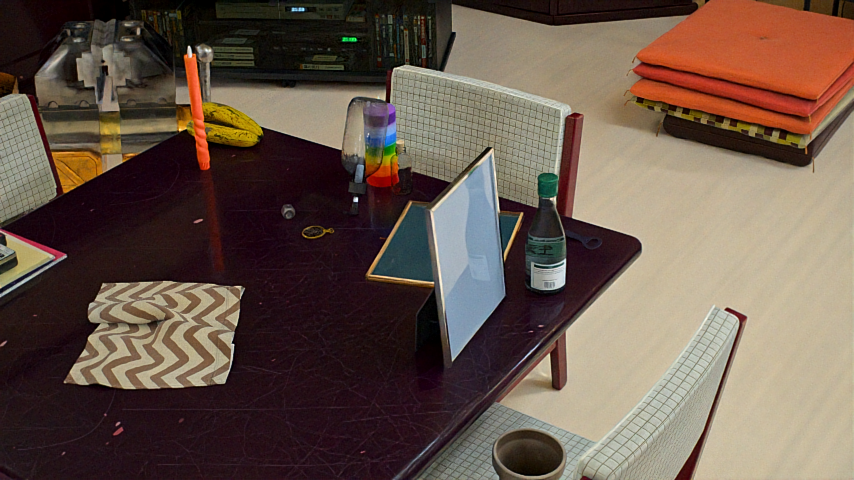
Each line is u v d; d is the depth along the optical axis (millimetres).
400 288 1945
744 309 2884
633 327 2835
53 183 2557
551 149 2362
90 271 2017
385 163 2219
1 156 2450
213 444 1628
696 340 1668
